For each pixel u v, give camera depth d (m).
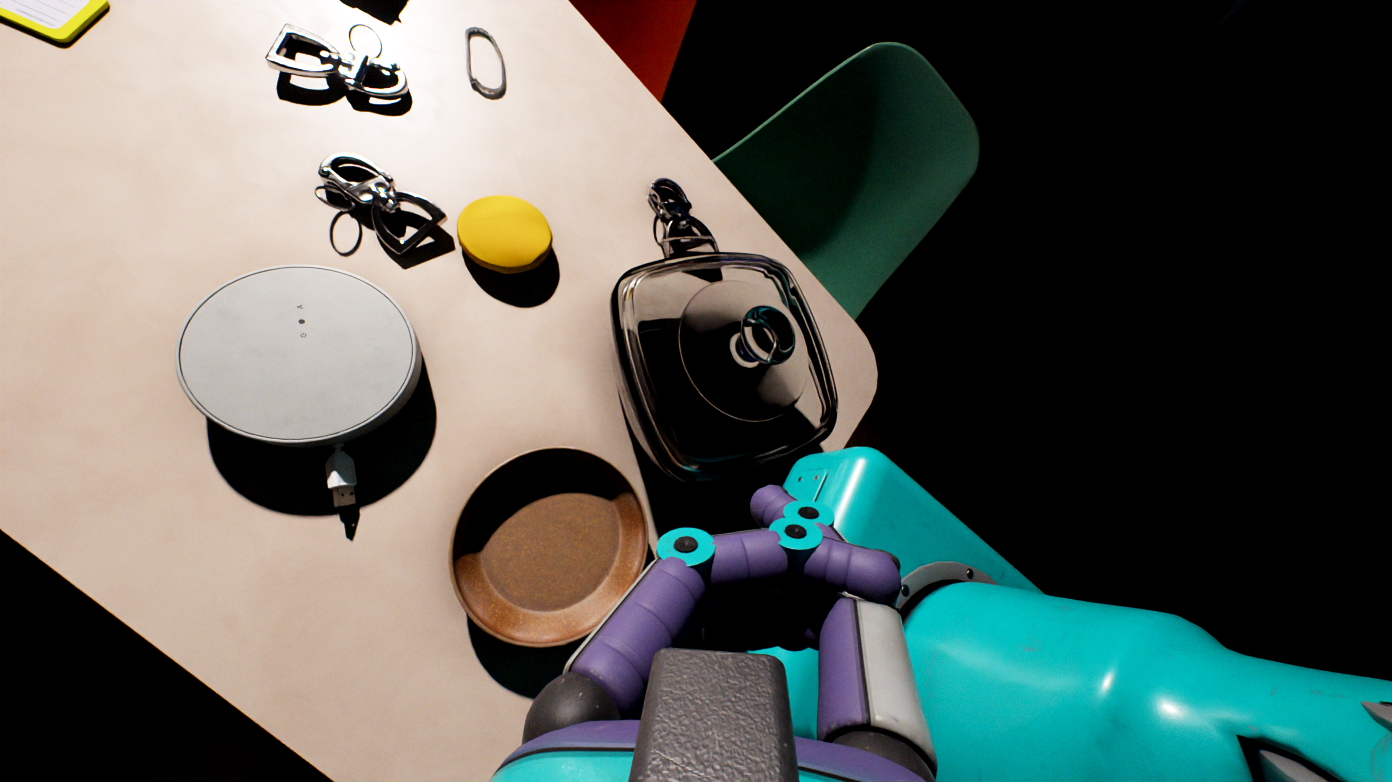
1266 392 1.532
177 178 0.306
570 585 0.340
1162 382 1.725
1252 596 2.311
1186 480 2.327
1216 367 1.587
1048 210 1.649
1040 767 0.142
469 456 0.337
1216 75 1.224
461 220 0.365
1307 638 2.449
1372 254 1.212
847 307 0.858
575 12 0.484
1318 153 1.139
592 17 0.805
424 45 0.404
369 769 0.273
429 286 0.355
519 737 0.308
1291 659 2.316
